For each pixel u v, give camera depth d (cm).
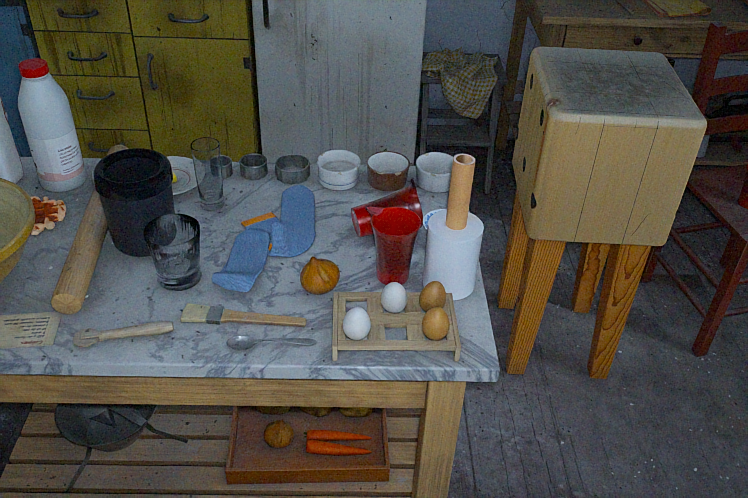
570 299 249.2
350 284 126.6
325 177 147.6
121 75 250.0
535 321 207.9
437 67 277.2
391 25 235.3
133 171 131.1
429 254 121.1
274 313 120.3
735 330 240.0
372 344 111.1
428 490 137.6
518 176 203.7
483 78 279.2
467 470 194.5
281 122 256.3
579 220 182.4
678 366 226.9
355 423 177.3
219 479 164.7
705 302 250.3
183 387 122.3
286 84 247.5
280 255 131.0
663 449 202.1
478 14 295.6
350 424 177.0
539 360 226.7
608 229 183.8
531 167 186.0
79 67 248.0
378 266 125.6
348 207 144.5
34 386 121.8
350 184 148.8
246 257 130.2
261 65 243.2
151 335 115.5
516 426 206.5
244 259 129.8
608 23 235.6
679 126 165.6
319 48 239.8
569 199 178.8
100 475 164.5
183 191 143.4
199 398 124.0
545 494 189.8
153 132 263.6
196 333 116.1
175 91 253.8
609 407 213.0
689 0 245.1
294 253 132.1
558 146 169.9
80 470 162.4
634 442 203.8
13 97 254.6
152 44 243.3
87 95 254.4
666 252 271.1
